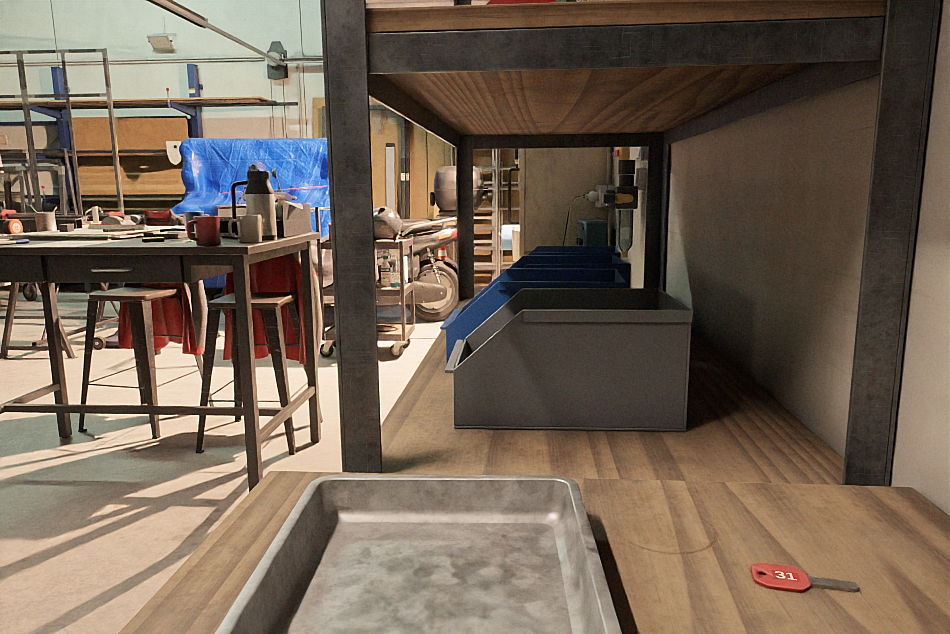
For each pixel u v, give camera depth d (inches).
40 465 113.73
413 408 30.40
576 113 43.07
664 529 17.78
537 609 14.24
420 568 15.83
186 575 15.87
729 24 19.87
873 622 13.94
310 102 325.42
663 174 57.70
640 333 26.51
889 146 19.95
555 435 26.88
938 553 16.54
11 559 84.56
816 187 27.51
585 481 20.74
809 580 15.29
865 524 17.97
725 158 40.29
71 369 175.93
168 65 327.85
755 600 14.70
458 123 48.61
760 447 25.45
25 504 99.49
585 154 98.80
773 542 17.09
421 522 18.02
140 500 100.28
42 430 130.61
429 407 30.52
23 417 138.38
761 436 26.57
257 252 91.19
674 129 52.68
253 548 17.04
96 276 91.59
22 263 92.12
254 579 13.55
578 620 13.76
